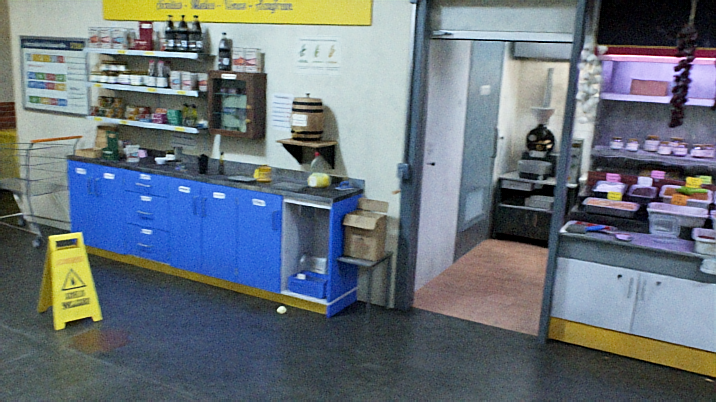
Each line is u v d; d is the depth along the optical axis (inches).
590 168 199.73
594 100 153.44
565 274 171.91
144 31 216.05
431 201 211.33
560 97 280.76
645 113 200.22
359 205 188.75
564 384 153.27
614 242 162.66
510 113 283.14
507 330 182.92
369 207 187.32
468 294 209.96
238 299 196.35
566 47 251.62
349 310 191.93
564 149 163.46
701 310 157.66
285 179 201.06
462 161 233.06
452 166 224.83
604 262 166.73
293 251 194.04
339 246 184.98
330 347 166.88
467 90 227.42
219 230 198.28
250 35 202.89
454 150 224.29
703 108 192.55
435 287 215.01
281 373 152.05
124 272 215.12
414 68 178.87
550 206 266.22
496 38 171.83
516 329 183.91
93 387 141.82
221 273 200.87
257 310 188.64
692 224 166.33
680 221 167.48
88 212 225.46
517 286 219.81
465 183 240.87
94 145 233.15
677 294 159.63
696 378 159.48
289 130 201.90
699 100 181.91
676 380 157.94
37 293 193.51
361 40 185.06
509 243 272.46
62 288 171.00
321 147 188.67
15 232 254.39
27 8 249.92
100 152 225.03
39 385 141.57
